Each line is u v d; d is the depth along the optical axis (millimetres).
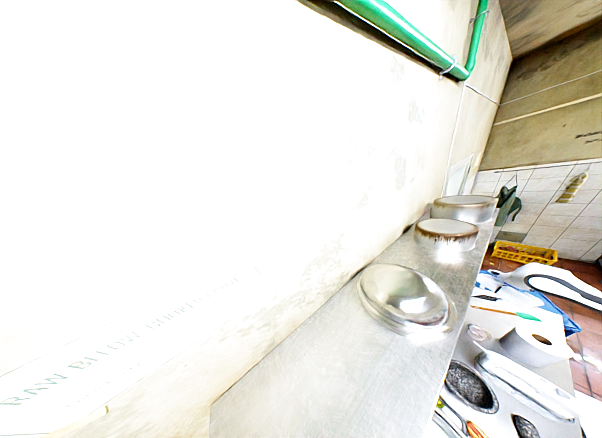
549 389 451
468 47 517
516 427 484
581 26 909
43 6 89
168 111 131
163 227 150
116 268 138
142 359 168
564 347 521
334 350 279
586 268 1428
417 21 308
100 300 137
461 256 424
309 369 260
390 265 358
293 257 274
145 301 158
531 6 649
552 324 702
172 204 150
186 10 122
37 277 113
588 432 486
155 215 144
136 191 132
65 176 109
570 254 1532
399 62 308
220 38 138
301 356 283
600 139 1101
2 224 99
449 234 426
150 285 156
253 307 249
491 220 559
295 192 237
